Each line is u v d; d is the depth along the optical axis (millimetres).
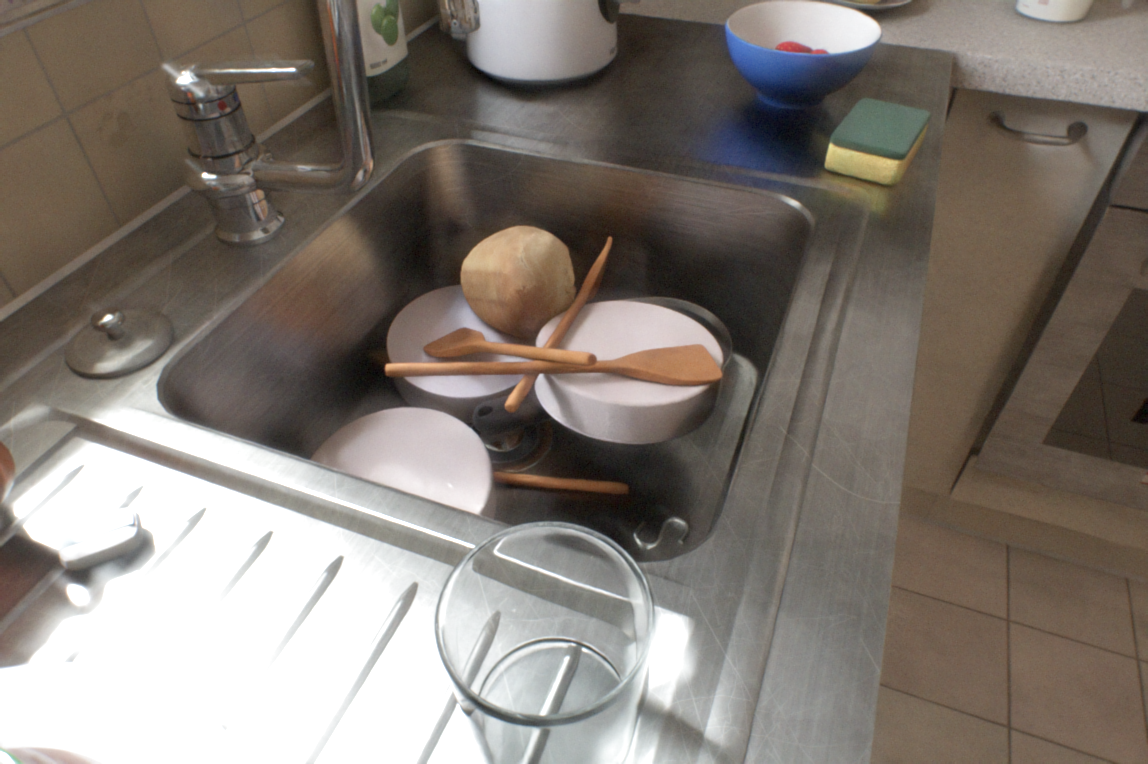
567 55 807
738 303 740
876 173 670
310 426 669
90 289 582
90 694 333
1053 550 1453
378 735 344
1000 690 1279
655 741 334
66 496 444
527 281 622
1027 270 1060
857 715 343
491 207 779
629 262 758
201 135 556
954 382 1219
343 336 688
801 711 344
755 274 713
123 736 322
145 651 375
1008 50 886
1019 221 1022
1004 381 1208
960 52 886
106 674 338
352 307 692
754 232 690
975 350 1169
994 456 1231
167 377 513
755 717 343
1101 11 972
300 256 616
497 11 784
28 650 376
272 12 729
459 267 826
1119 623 1362
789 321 537
